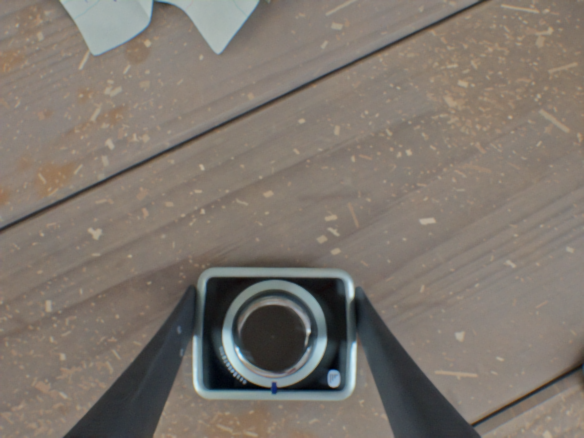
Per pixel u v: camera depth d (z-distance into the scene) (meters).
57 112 0.188
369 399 0.167
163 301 0.174
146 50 0.193
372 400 0.167
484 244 0.177
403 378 0.106
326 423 0.166
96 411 0.091
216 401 0.168
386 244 0.177
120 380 0.102
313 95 0.188
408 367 0.109
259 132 0.186
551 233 0.177
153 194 0.182
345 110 0.187
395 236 0.178
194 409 0.167
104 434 0.085
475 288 0.174
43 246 0.179
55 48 0.193
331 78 0.189
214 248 0.178
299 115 0.187
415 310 0.173
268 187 0.182
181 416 0.167
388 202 0.180
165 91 0.189
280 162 0.183
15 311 0.175
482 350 0.170
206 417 0.167
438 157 0.183
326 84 0.189
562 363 0.168
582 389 0.166
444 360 0.169
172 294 0.175
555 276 0.174
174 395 0.168
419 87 0.188
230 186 0.182
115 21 0.193
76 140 0.186
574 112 0.185
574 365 0.170
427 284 0.174
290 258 0.177
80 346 0.172
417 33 0.196
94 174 0.184
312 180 0.182
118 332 0.173
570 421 0.165
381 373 0.121
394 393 0.108
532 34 0.192
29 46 0.194
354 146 0.184
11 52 0.193
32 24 0.195
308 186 0.182
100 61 0.192
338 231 0.178
